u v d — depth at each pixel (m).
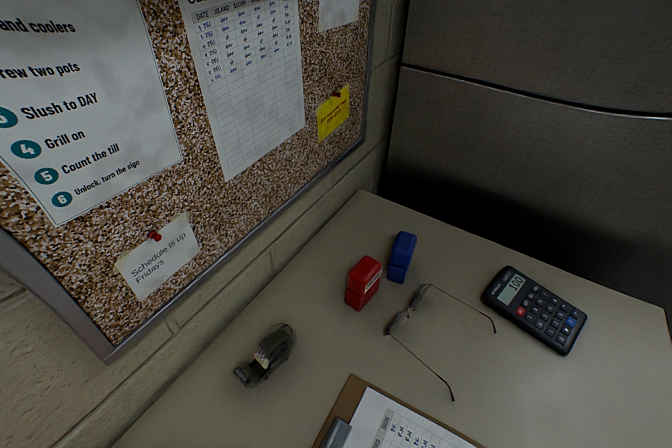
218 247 0.487
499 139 0.700
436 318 0.600
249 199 0.504
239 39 0.382
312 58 0.505
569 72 0.576
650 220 0.640
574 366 0.542
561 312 0.592
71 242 0.311
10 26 0.239
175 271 0.433
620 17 0.524
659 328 0.600
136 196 0.349
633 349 0.569
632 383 0.533
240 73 0.401
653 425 0.502
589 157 0.629
